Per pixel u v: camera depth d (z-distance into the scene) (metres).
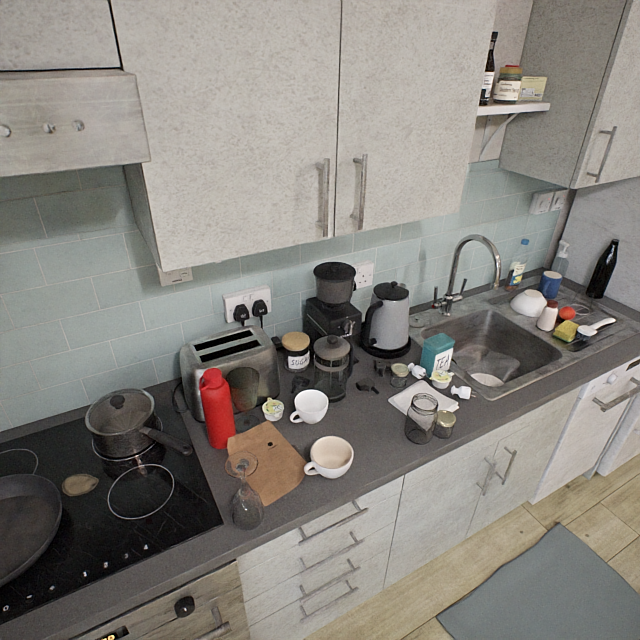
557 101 1.377
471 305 1.789
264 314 1.366
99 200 1.040
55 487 0.985
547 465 1.786
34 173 0.576
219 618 0.980
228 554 0.929
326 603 1.389
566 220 2.031
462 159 1.112
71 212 1.023
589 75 1.274
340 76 0.856
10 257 1.006
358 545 1.198
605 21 1.201
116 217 1.077
